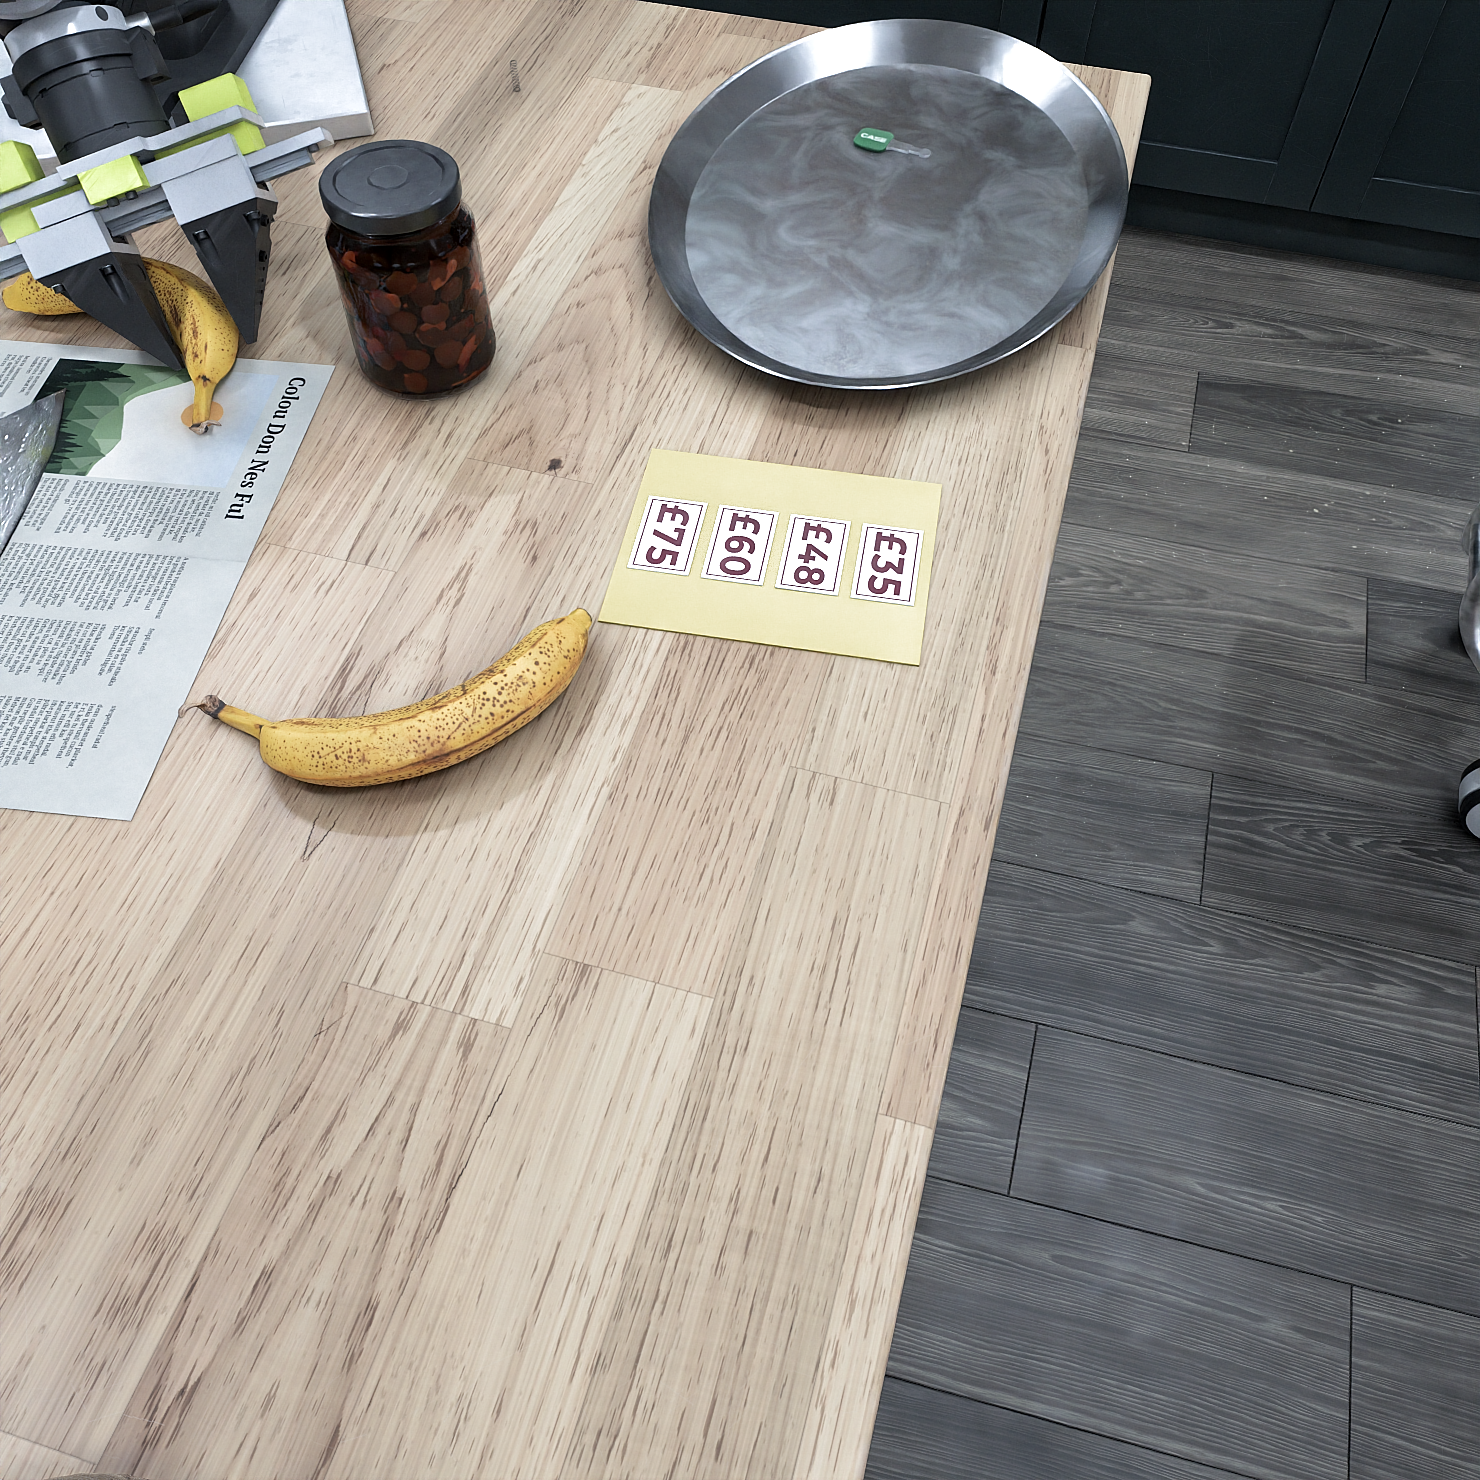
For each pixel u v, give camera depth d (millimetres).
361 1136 478
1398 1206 1316
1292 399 2025
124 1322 441
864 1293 448
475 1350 437
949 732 585
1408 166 2046
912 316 750
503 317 754
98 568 639
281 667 605
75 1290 447
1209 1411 1208
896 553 645
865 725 587
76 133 647
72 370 725
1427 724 1664
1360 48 1930
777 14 2134
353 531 655
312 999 509
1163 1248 1292
